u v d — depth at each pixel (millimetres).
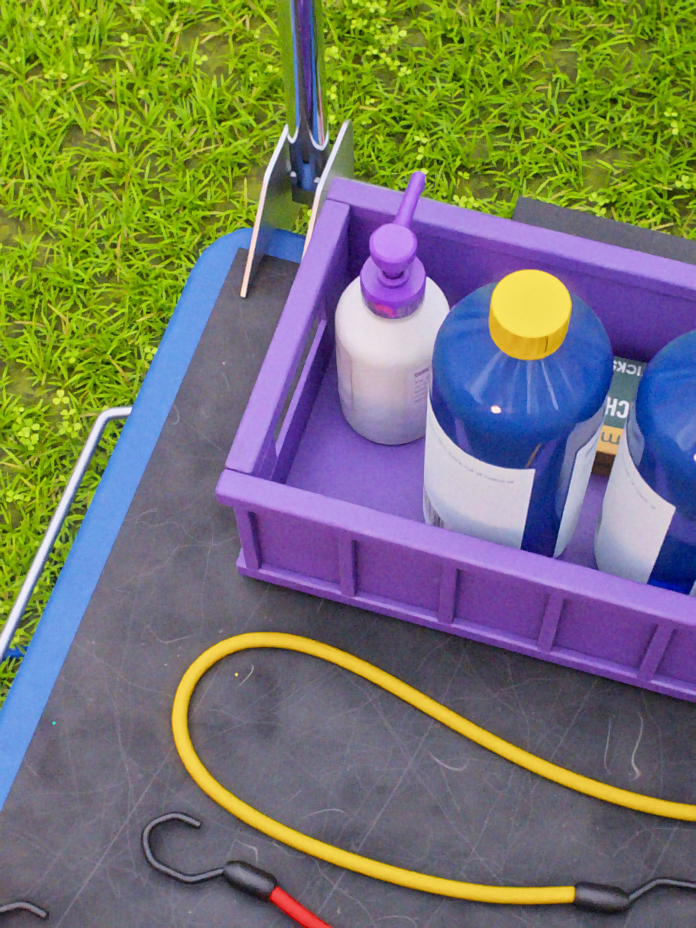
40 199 1273
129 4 1357
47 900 851
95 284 1239
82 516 1145
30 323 1209
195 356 991
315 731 888
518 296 708
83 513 1156
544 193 1268
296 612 919
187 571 930
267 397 842
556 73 1317
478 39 1326
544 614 852
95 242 1255
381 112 1294
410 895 850
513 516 804
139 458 964
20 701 901
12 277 1242
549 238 882
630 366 933
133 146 1294
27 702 900
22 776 880
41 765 883
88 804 873
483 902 847
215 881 854
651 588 793
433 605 888
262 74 1310
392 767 879
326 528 817
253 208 1261
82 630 916
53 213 1267
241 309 1005
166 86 1315
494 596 851
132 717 894
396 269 814
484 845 860
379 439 940
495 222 887
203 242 1244
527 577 797
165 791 875
